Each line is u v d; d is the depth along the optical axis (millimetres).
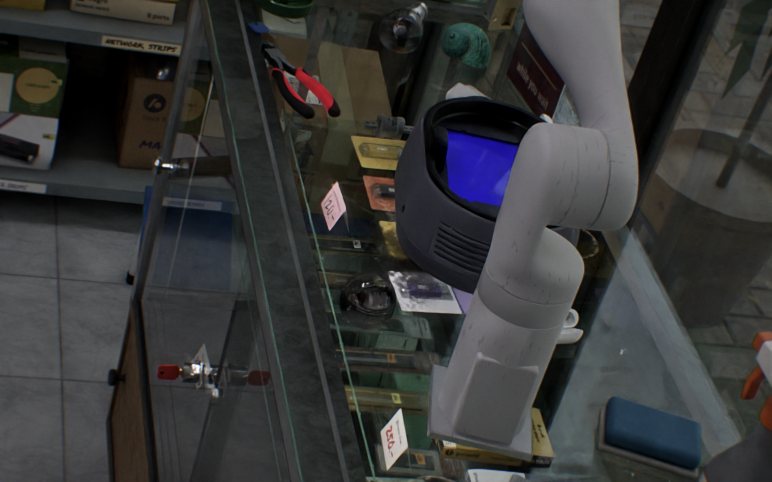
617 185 1448
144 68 3255
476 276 1795
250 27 2191
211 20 2184
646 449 1640
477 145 1934
